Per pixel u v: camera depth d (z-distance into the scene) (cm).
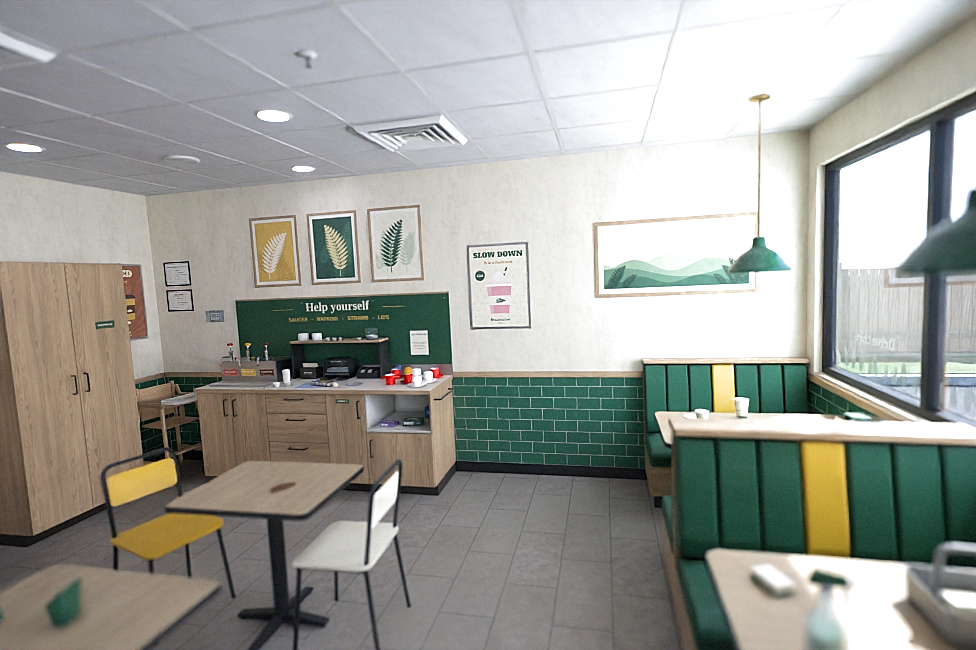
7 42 189.3
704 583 208.5
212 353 510.5
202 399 445.1
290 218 475.5
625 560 307.8
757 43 223.9
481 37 205.6
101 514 407.8
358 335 469.7
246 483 262.5
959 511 202.5
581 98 282.6
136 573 183.7
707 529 222.9
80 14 177.1
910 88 252.0
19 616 162.8
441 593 283.7
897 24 213.2
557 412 435.4
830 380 347.5
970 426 226.5
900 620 142.5
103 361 408.7
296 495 244.5
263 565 321.1
